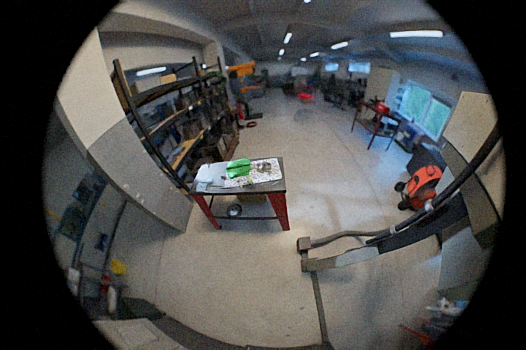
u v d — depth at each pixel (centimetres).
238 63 343.4
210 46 126.3
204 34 78.8
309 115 306.5
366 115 253.7
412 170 115.0
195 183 79.0
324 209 118.5
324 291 62.3
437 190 17.1
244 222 116.9
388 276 49.7
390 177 133.3
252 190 70.9
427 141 118.7
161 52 49.5
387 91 139.7
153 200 69.5
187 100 110.6
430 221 11.5
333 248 89.1
